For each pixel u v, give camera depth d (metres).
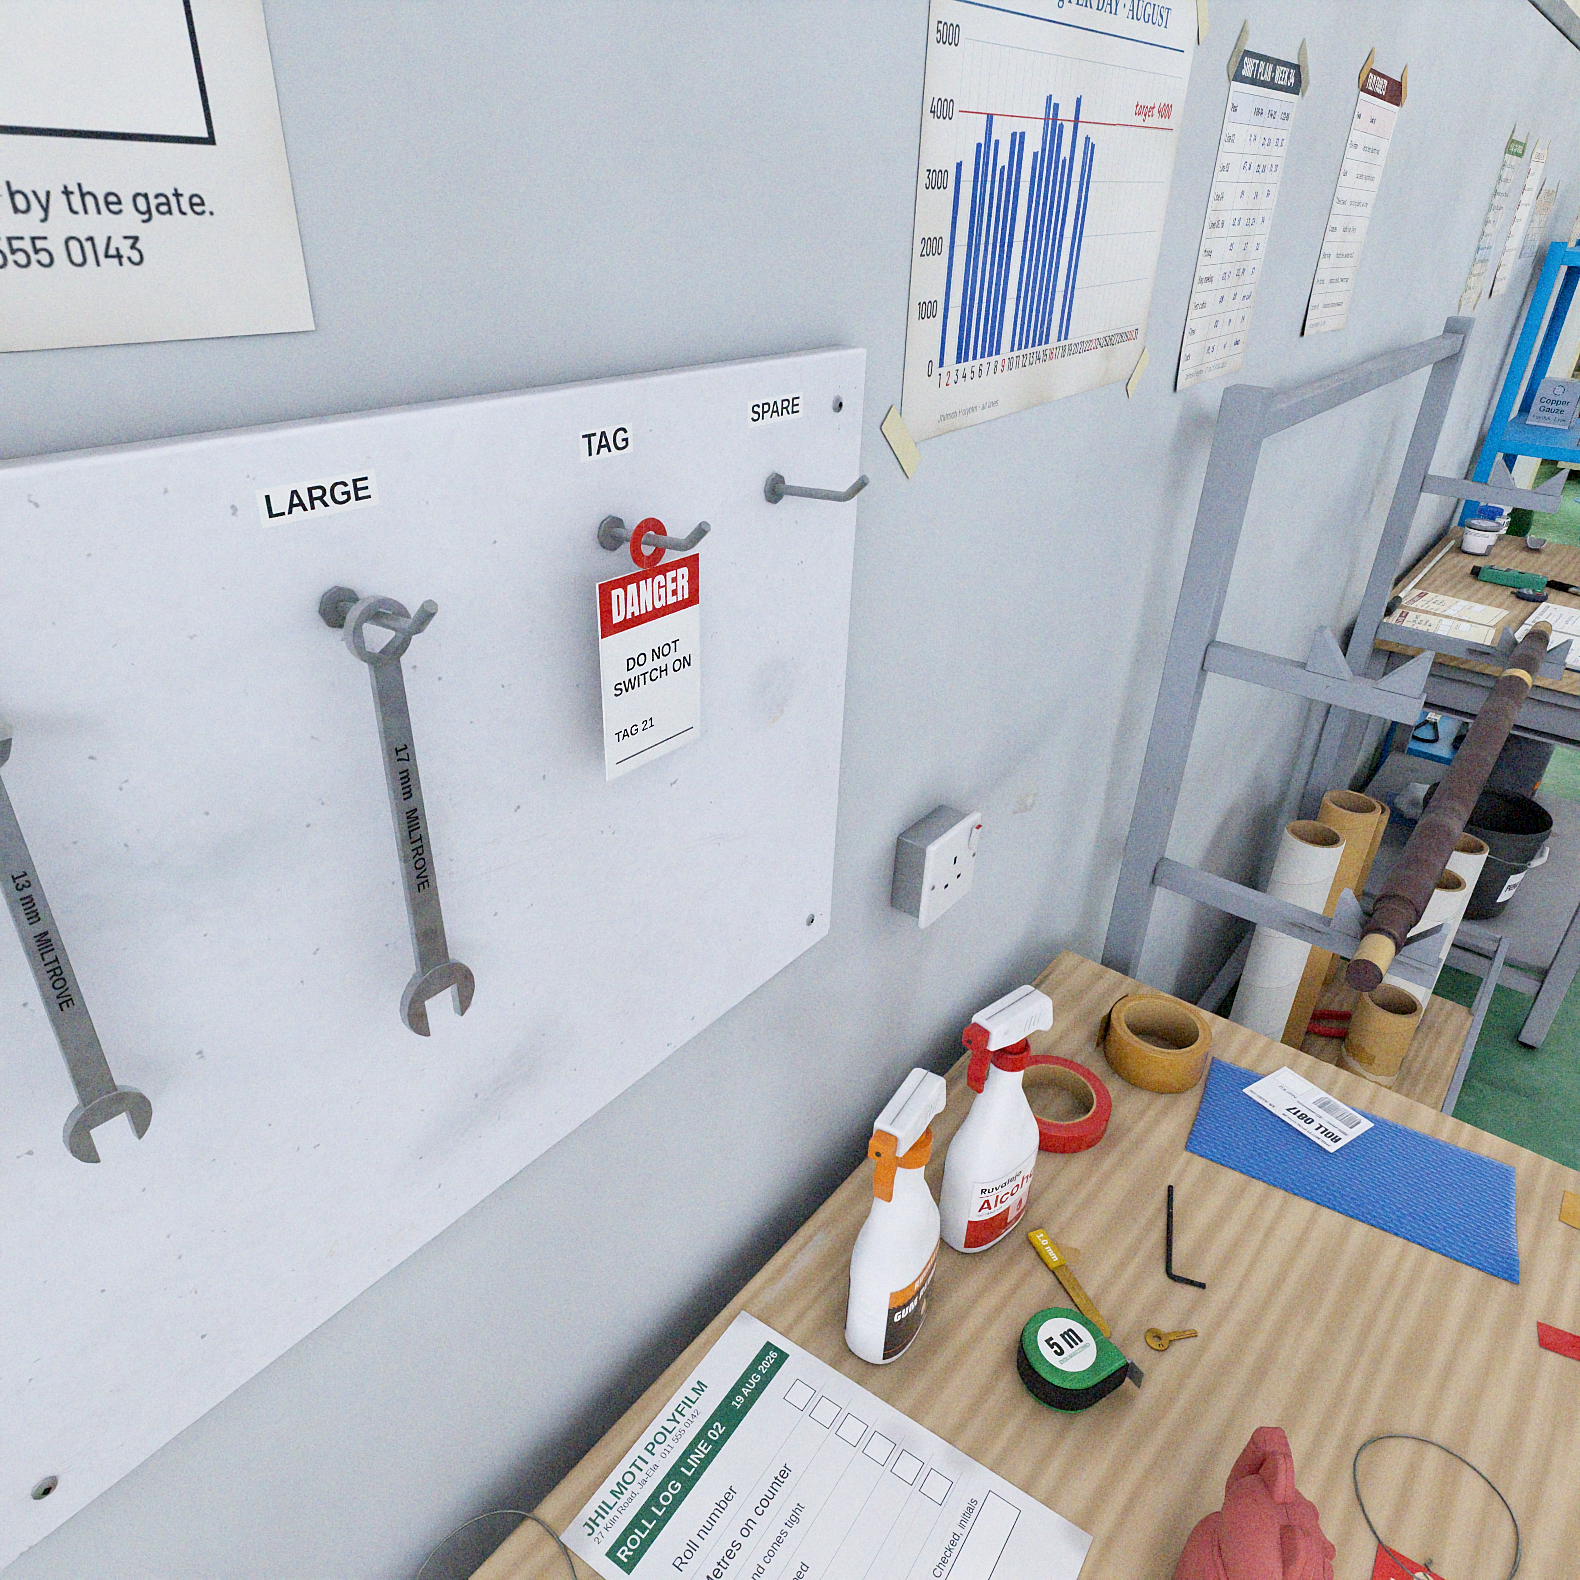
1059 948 1.464
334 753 0.461
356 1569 0.686
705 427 0.575
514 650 0.521
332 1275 0.559
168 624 0.390
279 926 0.467
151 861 0.413
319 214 0.404
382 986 0.523
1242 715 1.881
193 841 0.424
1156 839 1.339
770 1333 0.873
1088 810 1.369
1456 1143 1.076
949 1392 0.836
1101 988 1.269
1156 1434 0.813
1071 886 1.416
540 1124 0.656
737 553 0.630
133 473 0.365
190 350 0.384
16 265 0.337
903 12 0.621
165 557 0.382
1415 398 2.193
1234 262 1.153
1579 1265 0.956
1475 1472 0.796
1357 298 1.597
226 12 0.359
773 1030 0.894
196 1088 0.460
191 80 0.358
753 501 0.626
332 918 0.488
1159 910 1.860
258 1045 0.478
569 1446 0.849
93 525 0.361
